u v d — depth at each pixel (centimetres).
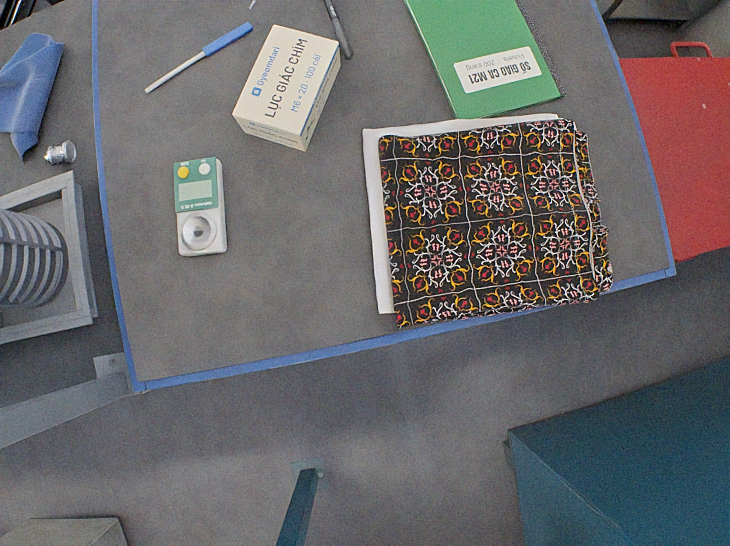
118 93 56.8
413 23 57.1
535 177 54.7
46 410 47.9
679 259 80.2
